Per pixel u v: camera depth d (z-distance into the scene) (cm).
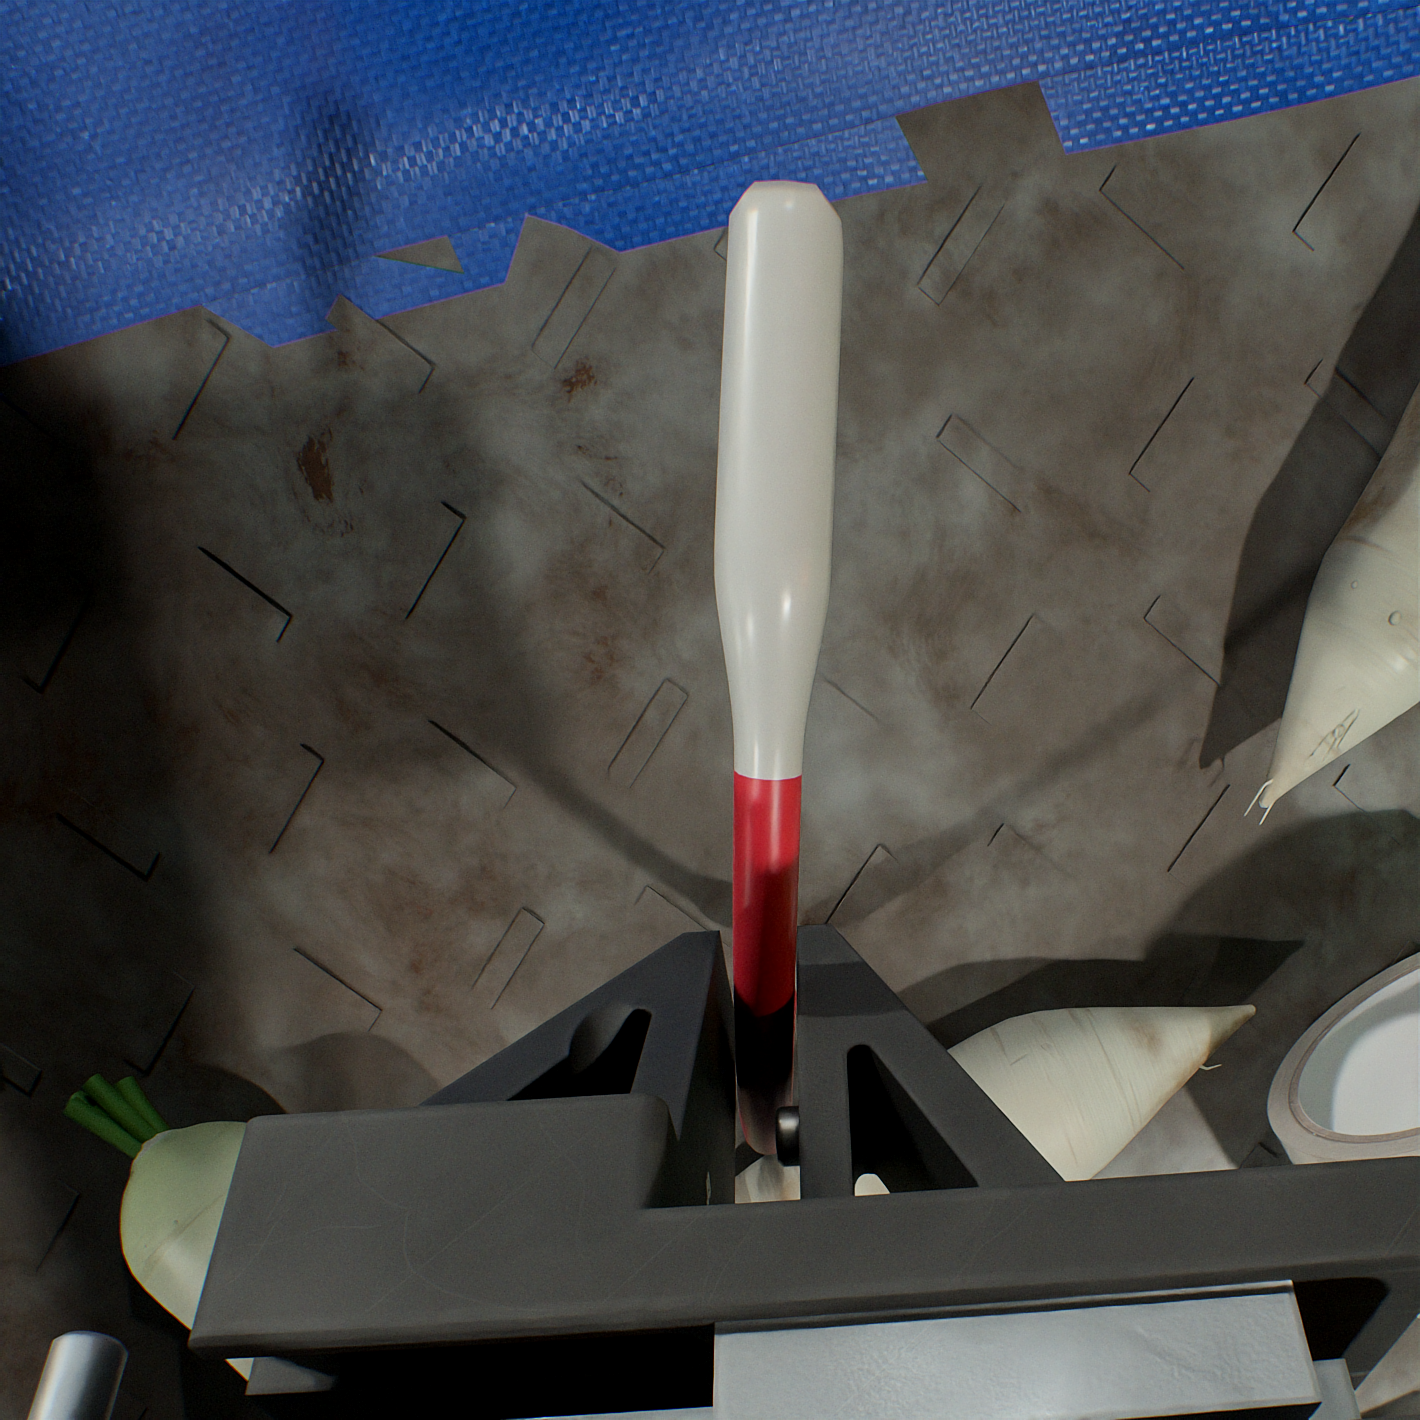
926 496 30.8
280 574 30.2
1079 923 33.4
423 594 30.5
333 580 30.3
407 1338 7.9
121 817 31.2
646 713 31.4
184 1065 32.7
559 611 30.8
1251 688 32.4
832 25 28.2
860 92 28.5
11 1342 34.1
